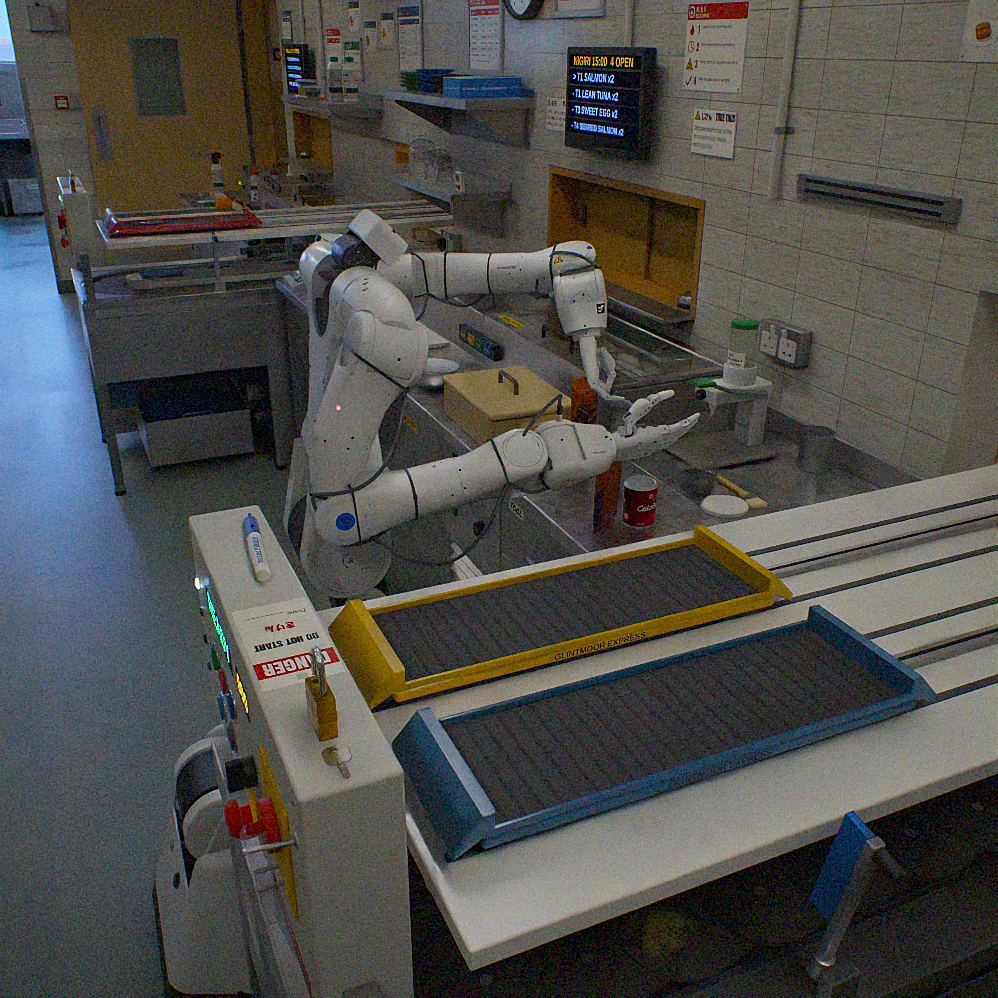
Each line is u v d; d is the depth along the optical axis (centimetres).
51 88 695.0
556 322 303.1
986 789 136.2
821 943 103.8
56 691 290.7
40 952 207.4
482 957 85.3
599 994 106.8
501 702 109.7
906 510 164.2
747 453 230.4
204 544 112.3
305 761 78.4
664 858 94.1
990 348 193.9
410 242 499.0
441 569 281.2
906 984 106.3
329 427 143.6
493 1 347.5
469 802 93.0
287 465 446.0
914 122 193.5
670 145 267.7
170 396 468.6
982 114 179.6
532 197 346.9
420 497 152.7
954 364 194.6
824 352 227.2
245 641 93.9
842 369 222.9
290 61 584.4
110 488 422.8
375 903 81.8
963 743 109.6
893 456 213.4
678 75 259.3
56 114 702.3
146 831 239.2
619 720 108.1
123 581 350.0
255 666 90.2
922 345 201.0
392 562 327.2
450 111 399.6
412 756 102.1
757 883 120.9
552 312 298.3
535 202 345.4
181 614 329.9
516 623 126.0
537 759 102.2
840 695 112.3
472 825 91.3
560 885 91.1
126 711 282.1
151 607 333.9
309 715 83.0
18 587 346.1
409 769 101.4
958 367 193.9
